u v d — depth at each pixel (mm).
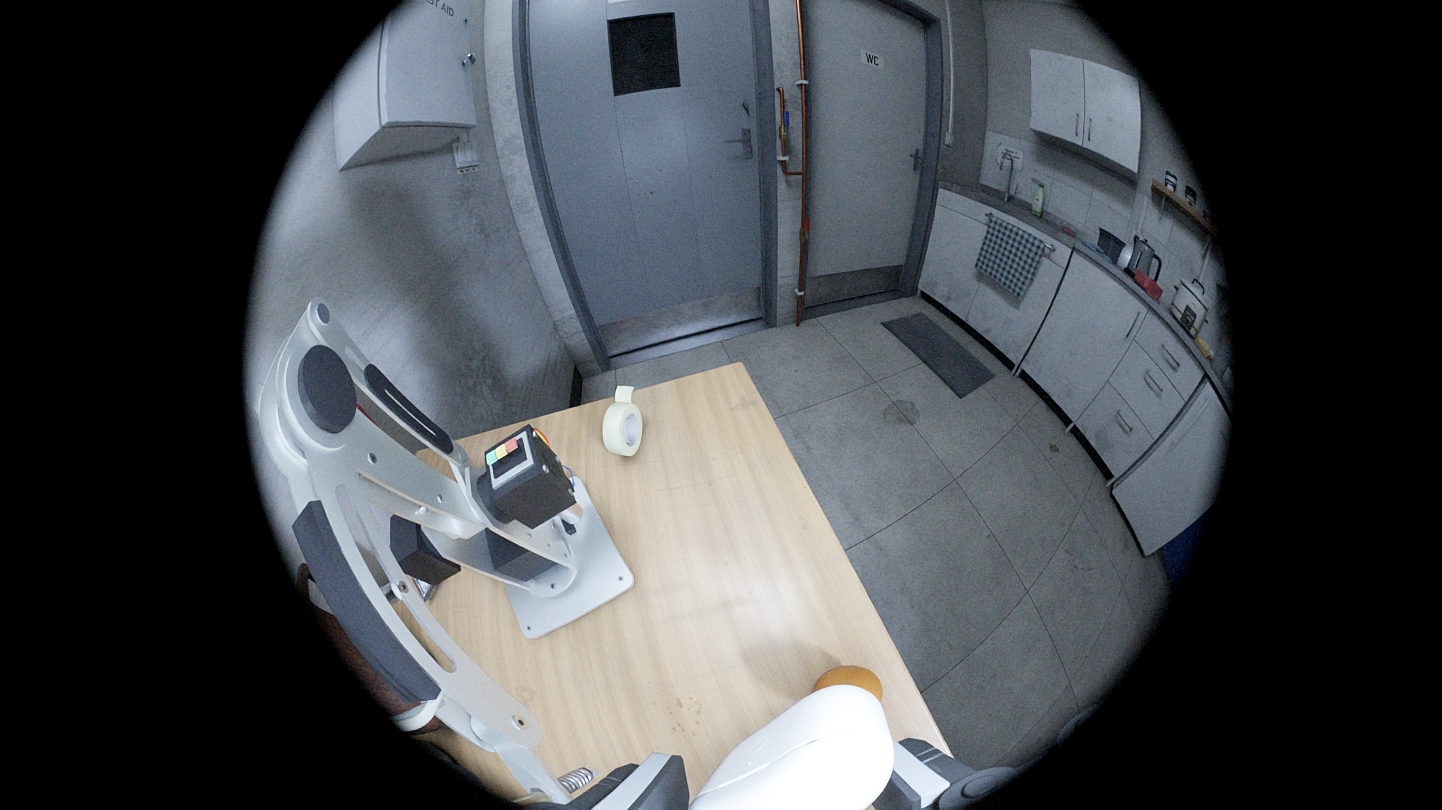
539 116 690
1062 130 487
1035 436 934
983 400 1154
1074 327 780
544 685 101
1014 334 1165
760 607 177
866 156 1252
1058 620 299
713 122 971
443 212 405
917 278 1829
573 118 761
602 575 186
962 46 653
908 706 87
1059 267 776
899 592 634
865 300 1882
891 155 1273
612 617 166
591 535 214
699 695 119
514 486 119
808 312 1787
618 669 130
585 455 291
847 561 200
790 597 182
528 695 87
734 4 571
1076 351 789
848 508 885
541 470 128
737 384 364
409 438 273
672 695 118
